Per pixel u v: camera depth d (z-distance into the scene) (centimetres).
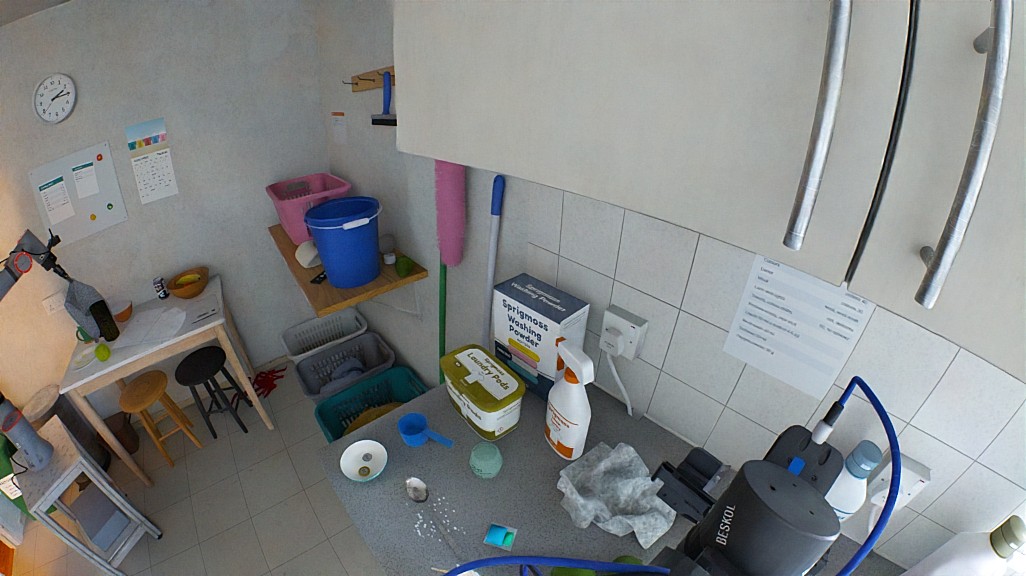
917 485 34.1
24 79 49.3
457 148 43.8
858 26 12.6
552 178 34.6
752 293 52.4
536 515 57.9
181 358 159.8
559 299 75.9
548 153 33.8
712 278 57.1
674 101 23.4
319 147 181.8
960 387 29.7
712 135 22.4
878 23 11.7
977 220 11.2
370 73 115.8
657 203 27.6
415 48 42.9
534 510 58.7
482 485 62.8
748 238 23.2
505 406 66.2
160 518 105.5
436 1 36.6
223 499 125.1
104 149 95.5
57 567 57.5
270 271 188.2
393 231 147.4
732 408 61.5
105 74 82.0
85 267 104.4
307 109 167.2
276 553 110.7
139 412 115.1
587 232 73.5
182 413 148.2
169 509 111.1
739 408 60.3
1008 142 8.4
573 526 56.1
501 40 32.3
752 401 57.9
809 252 20.2
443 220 95.7
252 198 165.1
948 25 8.6
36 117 61.7
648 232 63.3
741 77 19.3
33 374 86.4
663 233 61.1
